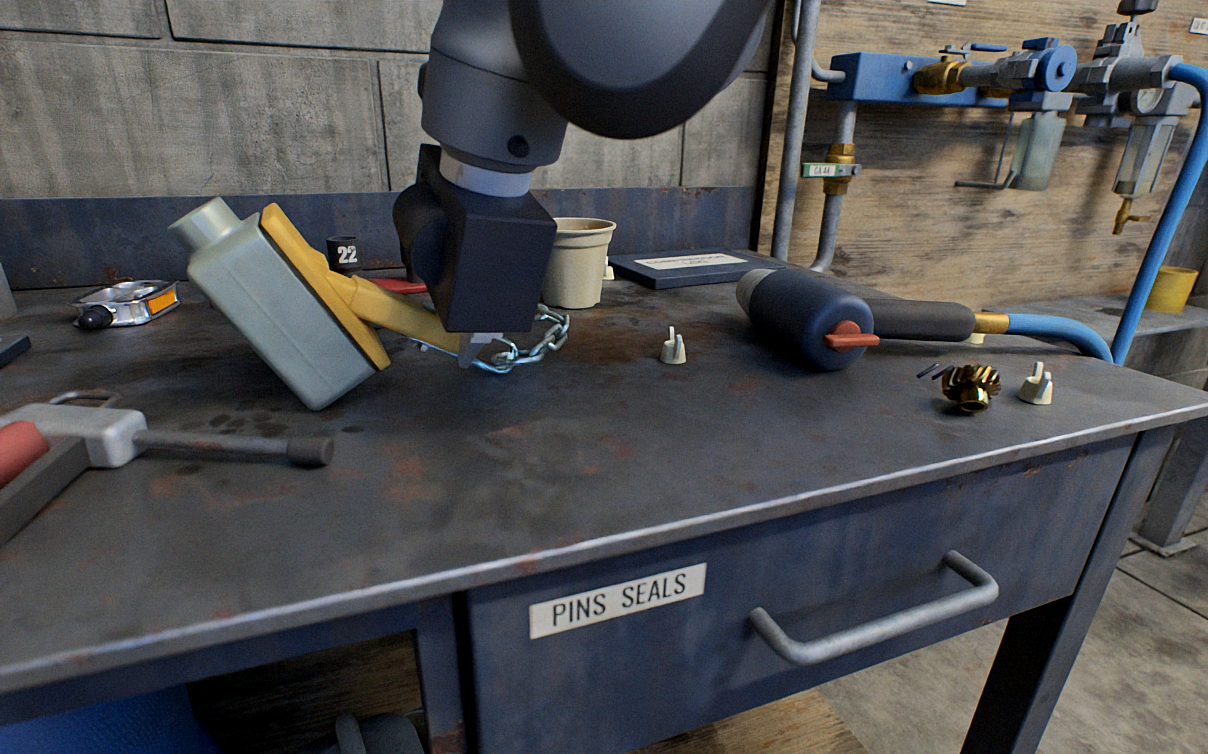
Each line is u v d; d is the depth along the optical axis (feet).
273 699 3.012
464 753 1.132
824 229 3.273
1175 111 3.771
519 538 0.954
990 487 1.348
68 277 2.325
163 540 0.927
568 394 1.472
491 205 1.210
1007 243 4.190
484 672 1.019
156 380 1.504
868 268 3.828
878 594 1.344
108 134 2.342
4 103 2.208
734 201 3.221
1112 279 4.750
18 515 0.923
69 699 0.828
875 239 3.764
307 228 2.557
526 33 0.803
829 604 1.292
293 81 2.490
